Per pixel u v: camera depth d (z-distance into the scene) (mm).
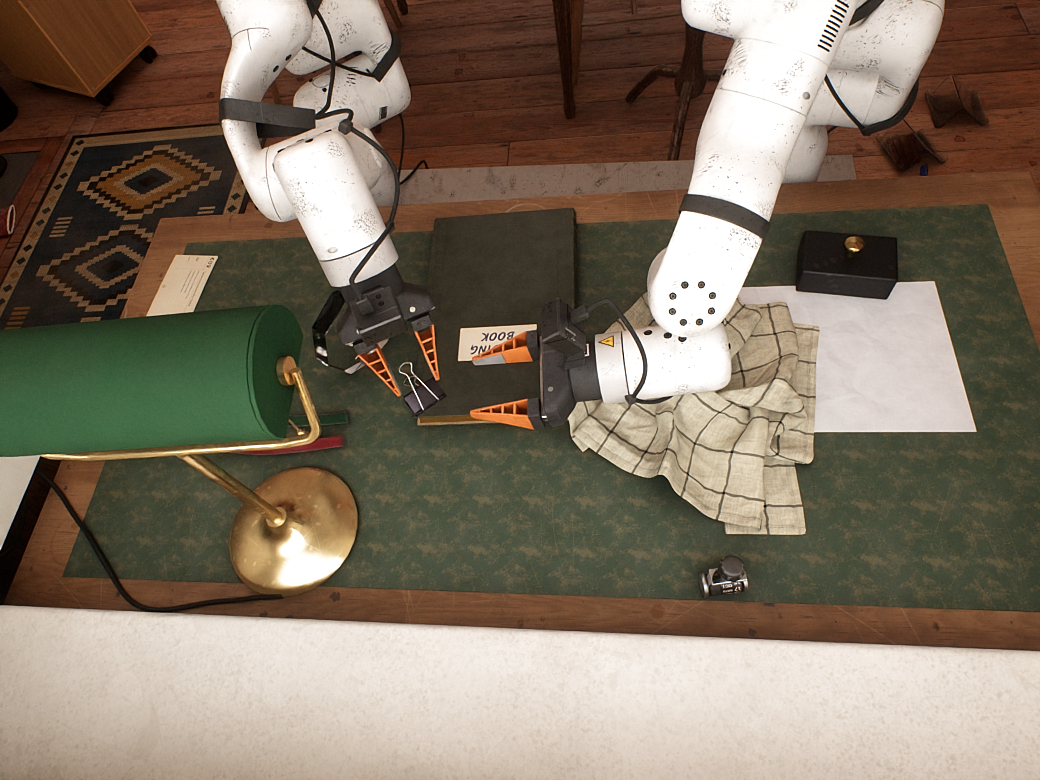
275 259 1015
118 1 2447
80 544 833
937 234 870
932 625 658
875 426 760
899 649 590
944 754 549
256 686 652
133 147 2407
